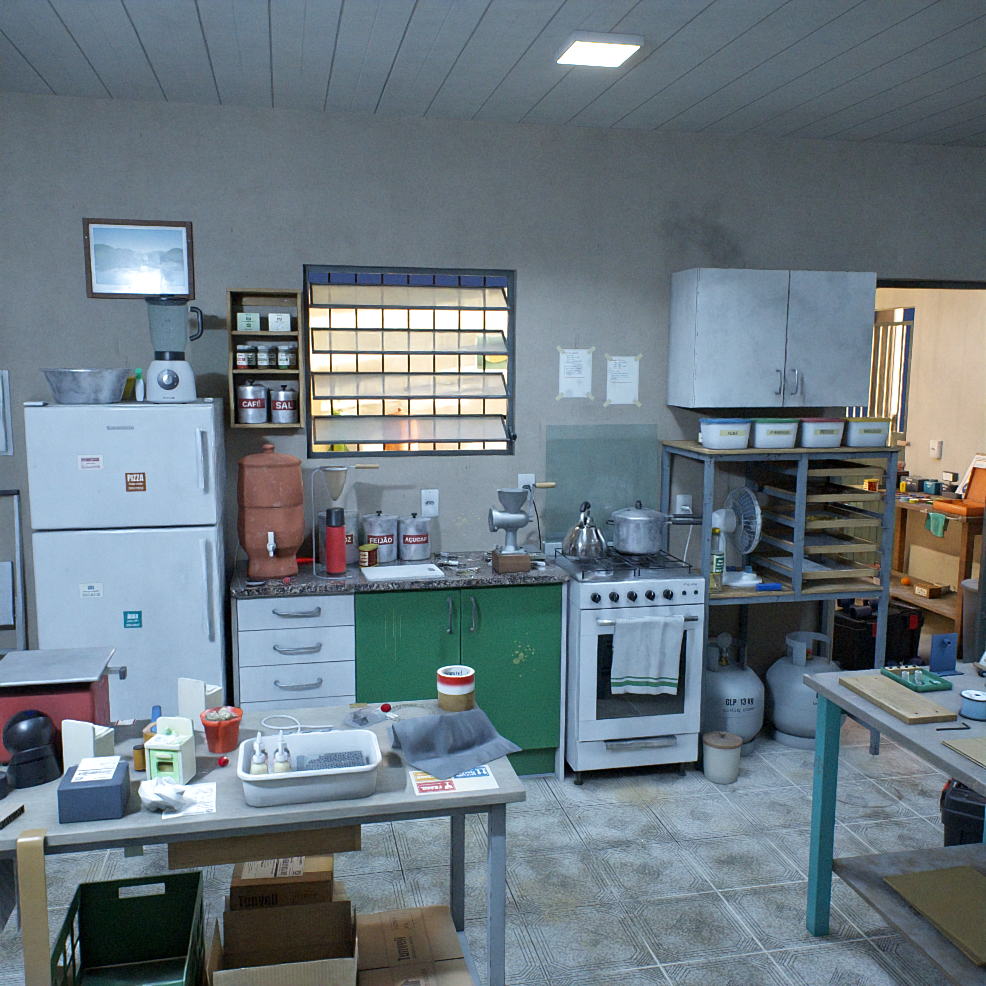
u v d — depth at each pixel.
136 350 3.867
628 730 3.880
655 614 3.833
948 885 2.759
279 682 3.675
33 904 1.892
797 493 4.030
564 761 4.180
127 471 3.288
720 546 4.204
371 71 3.342
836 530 4.634
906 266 4.515
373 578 3.680
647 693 3.805
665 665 3.803
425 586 3.702
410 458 4.157
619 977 2.731
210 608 3.410
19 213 3.711
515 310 4.179
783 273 4.071
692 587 3.857
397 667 3.766
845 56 3.160
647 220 4.227
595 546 4.044
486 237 4.092
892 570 6.985
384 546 4.011
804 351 4.141
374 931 2.506
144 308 3.851
